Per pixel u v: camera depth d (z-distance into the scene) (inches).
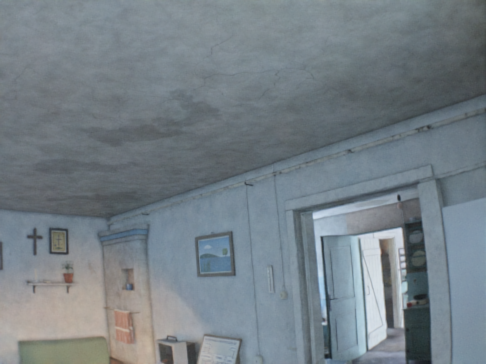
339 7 40.19
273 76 56.45
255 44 47.43
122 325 144.42
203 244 123.07
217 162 100.07
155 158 92.11
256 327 102.43
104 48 44.35
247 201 111.10
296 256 95.34
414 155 75.96
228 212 116.50
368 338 221.02
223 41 46.18
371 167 83.48
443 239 65.79
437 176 69.27
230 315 111.07
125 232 153.08
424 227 69.61
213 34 44.46
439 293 64.90
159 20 40.45
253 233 107.99
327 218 241.45
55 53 43.35
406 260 198.42
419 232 190.10
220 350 108.06
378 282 247.89
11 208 141.66
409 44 48.02
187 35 44.10
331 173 91.36
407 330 174.06
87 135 72.67
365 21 42.92
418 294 189.68
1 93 50.42
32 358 128.01
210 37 45.04
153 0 36.81
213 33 44.25
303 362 89.04
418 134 75.63
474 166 62.62
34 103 55.77
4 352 125.74
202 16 40.66
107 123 68.01
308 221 101.30
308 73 56.08
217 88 58.99
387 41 47.41
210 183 123.24
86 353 145.91
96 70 49.27
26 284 140.09
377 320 236.53
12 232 143.11
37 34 38.65
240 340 104.66
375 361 191.00
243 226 111.17
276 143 88.37
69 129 68.49
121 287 155.68
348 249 220.30
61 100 56.39
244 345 105.45
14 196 120.19
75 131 69.85
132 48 45.35
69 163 89.41
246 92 61.23
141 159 91.89
